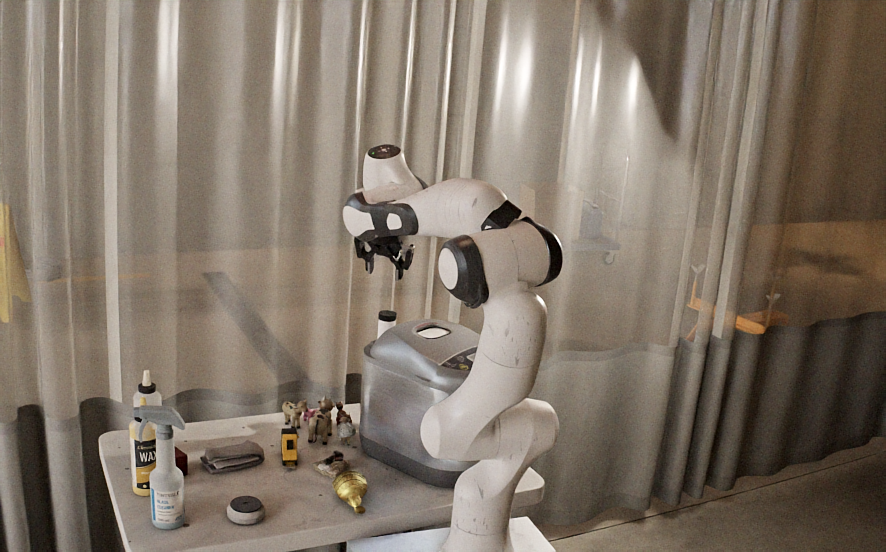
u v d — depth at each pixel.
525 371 1.540
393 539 1.886
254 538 1.800
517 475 1.663
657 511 3.451
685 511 3.462
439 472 2.046
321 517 1.902
